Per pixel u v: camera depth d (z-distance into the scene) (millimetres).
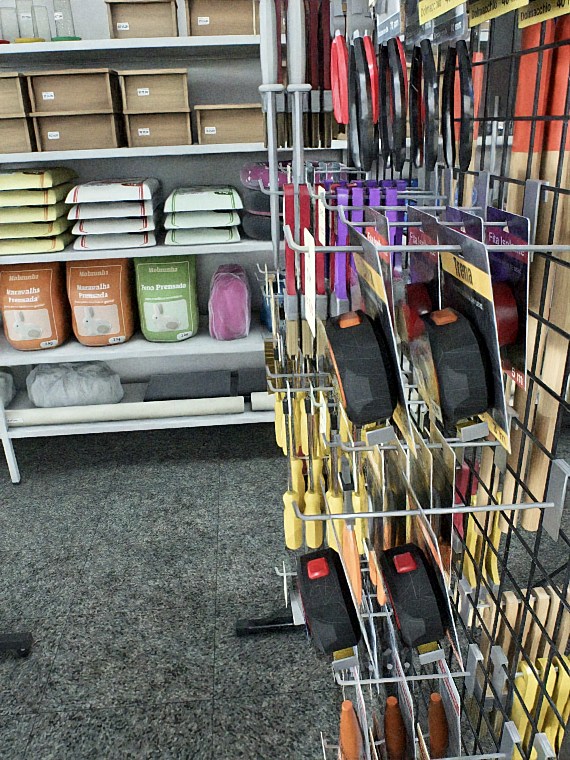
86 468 2416
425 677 671
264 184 1983
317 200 692
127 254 2011
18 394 2547
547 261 467
